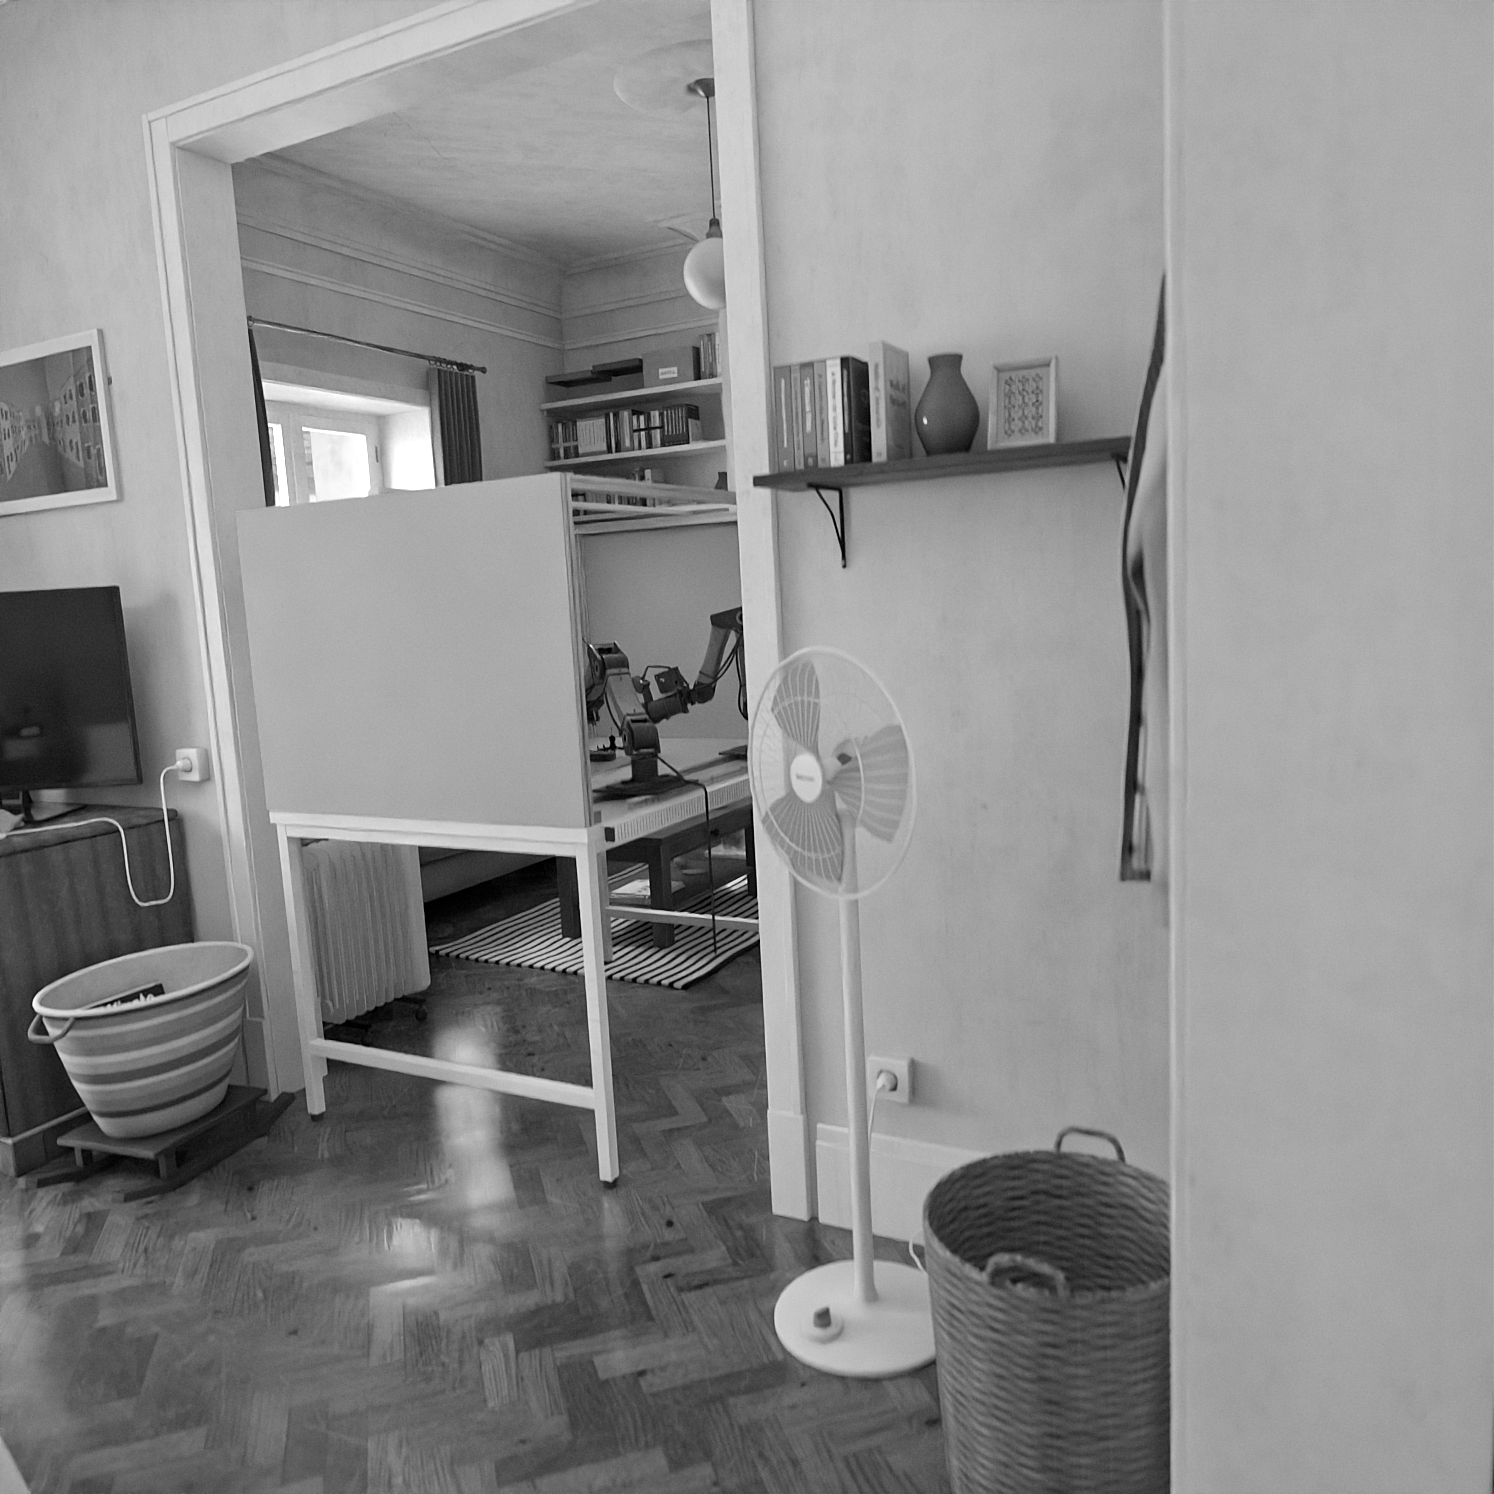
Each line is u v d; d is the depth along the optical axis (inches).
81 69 116.73
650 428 251.41
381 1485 68.63
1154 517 49.46
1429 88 35.02
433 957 173.19
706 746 145.67
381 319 219.19
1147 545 49.56
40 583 131.45
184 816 125.56
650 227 232.13
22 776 121.23
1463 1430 39.88
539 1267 90.56
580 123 179.80
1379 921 38.88
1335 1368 41.55
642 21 92.88
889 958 89.50
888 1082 88.49
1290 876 39.96
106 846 117.45
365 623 105.04
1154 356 52.16
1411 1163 39.47
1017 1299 57.23
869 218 82.12
